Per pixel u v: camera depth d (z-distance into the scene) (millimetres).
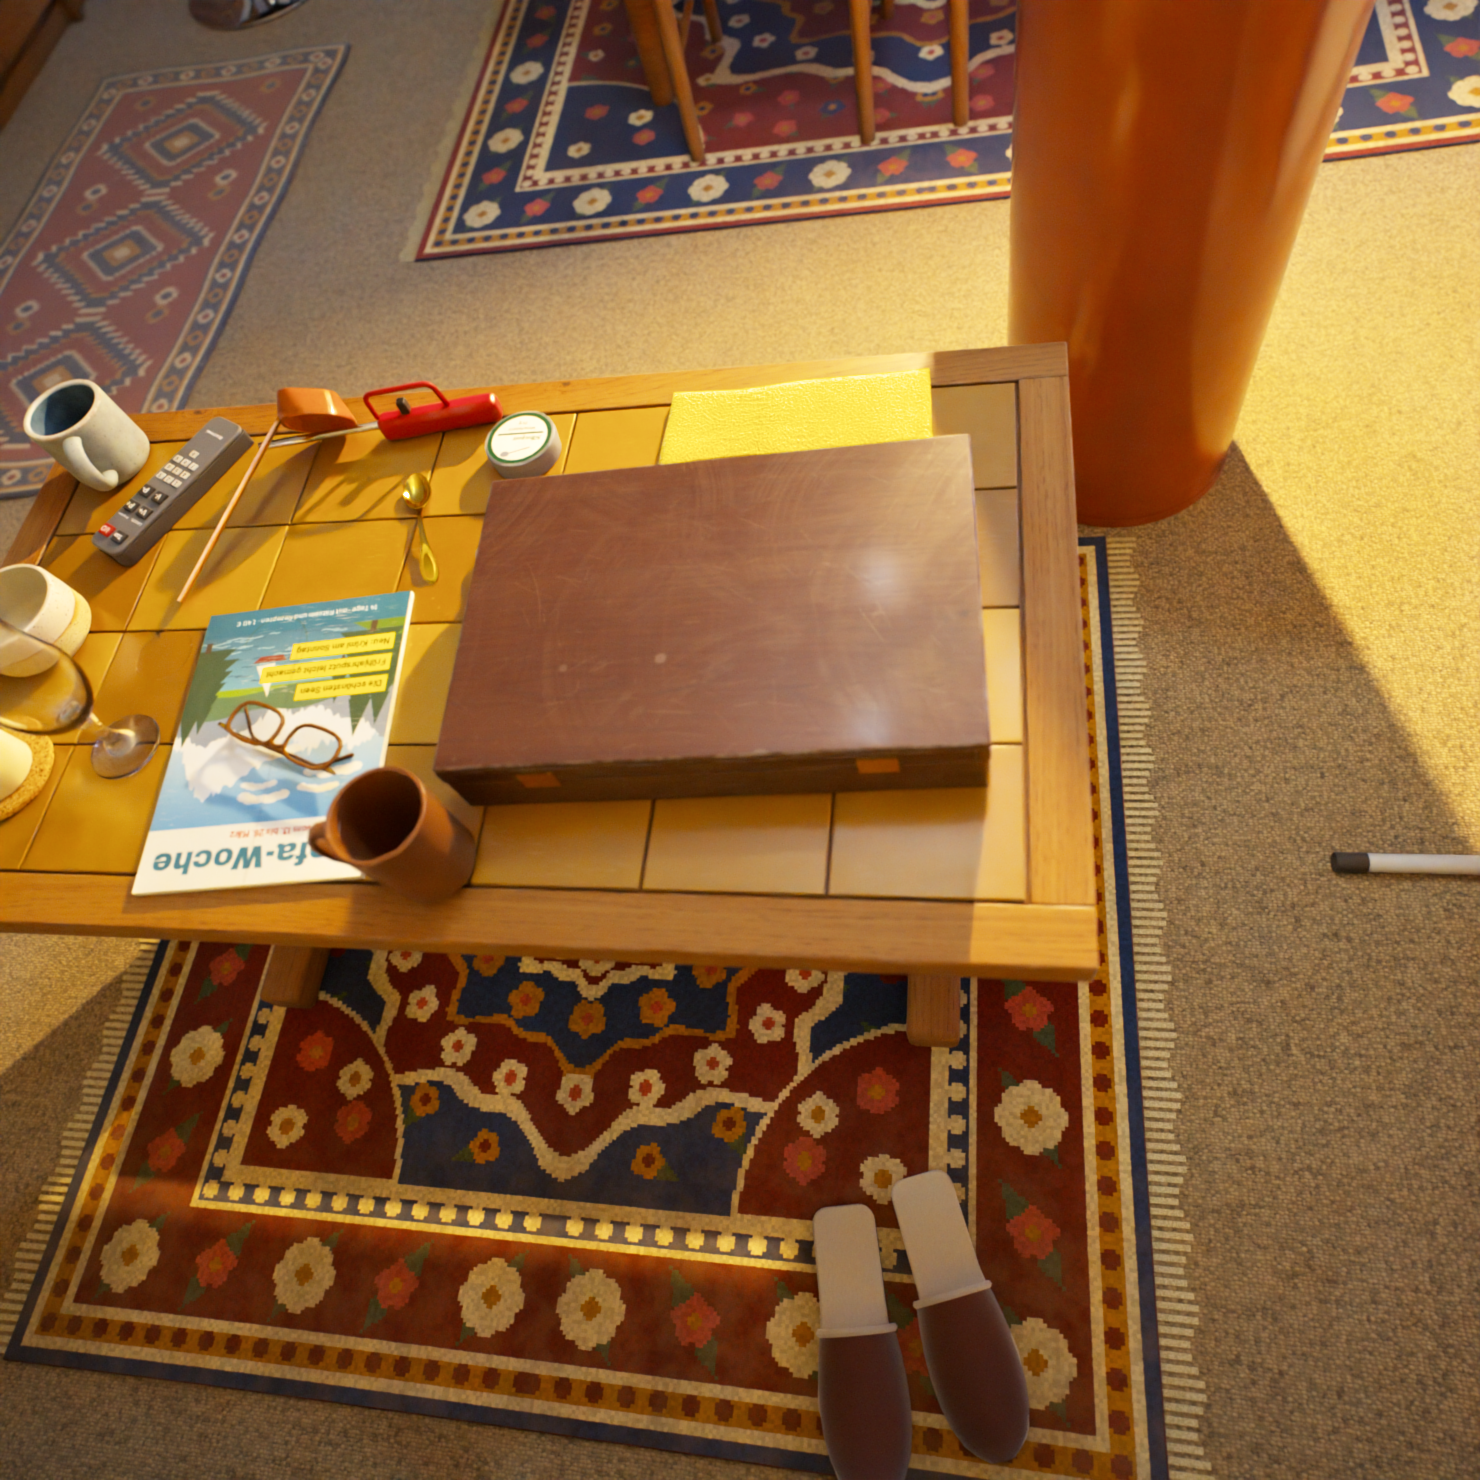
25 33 2658
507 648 827
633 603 824
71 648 996
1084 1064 1158
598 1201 1189
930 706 732
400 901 821
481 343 1931
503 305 1969
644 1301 1132
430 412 1037
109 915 867
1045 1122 1138
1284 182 1039
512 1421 1103
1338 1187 1065
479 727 797
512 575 861
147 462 1128
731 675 776
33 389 2116
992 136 1916
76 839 911
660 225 1980
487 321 1957
